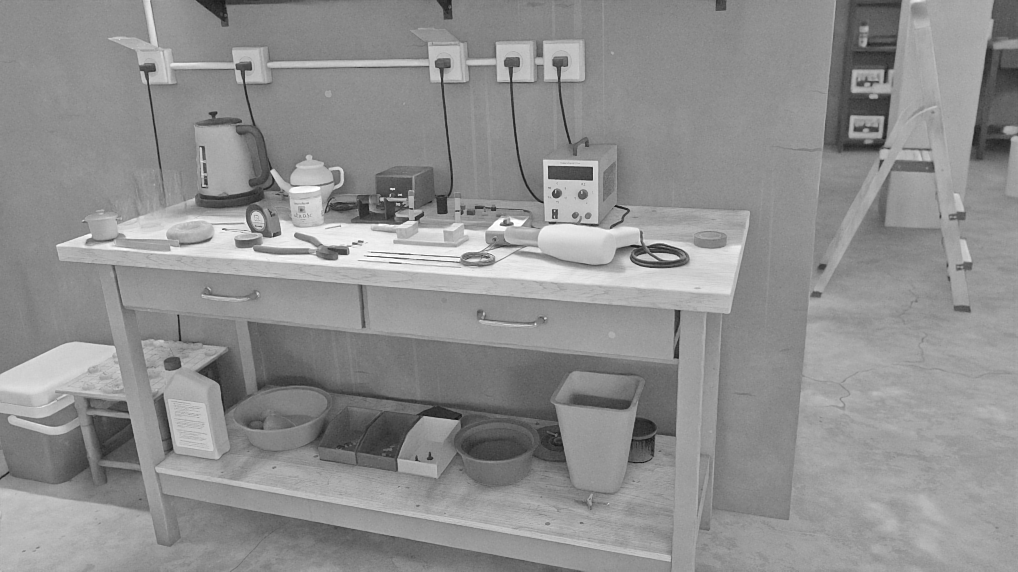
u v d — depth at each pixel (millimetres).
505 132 2073
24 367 2530
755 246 1967
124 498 2394
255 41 2214
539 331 1602
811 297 3759
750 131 1884
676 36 1868
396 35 2081
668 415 2188
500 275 1538
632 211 1962
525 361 2273
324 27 2137
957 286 3508
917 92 4546
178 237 1807
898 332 3341
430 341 2351
